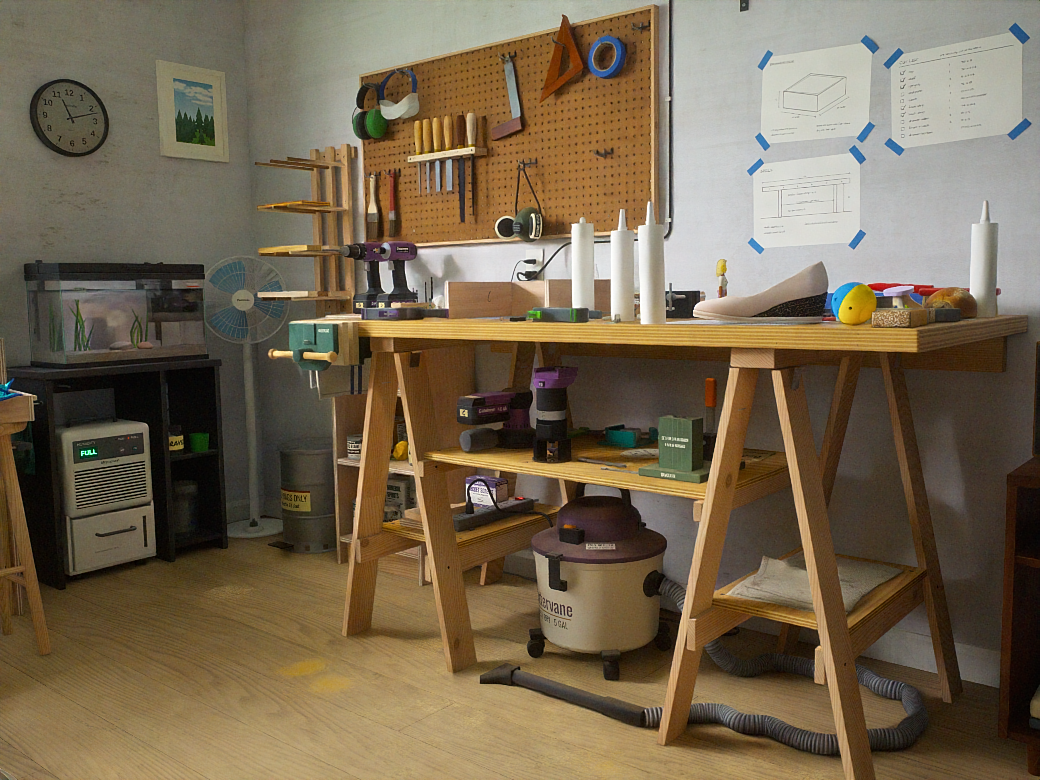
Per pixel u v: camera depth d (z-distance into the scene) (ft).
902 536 7.500
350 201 11.240
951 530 7.256
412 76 10.206
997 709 6.744
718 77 8.163
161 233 11.690
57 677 7.568
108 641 8.341
